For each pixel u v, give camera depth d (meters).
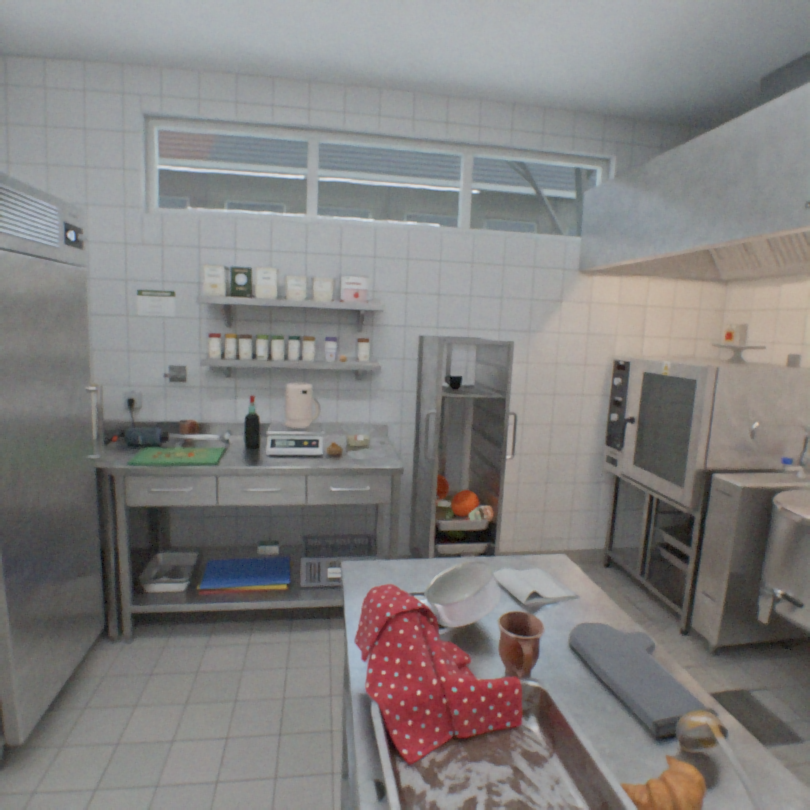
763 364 2.867
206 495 2.414
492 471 2.834
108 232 2.805
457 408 3.260
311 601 2.574
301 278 2.799
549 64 2.557
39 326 1.782
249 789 1.716
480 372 3.085
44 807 1.595
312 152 2.971
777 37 2.186
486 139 3.040
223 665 2.348
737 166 1.962
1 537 1.577
